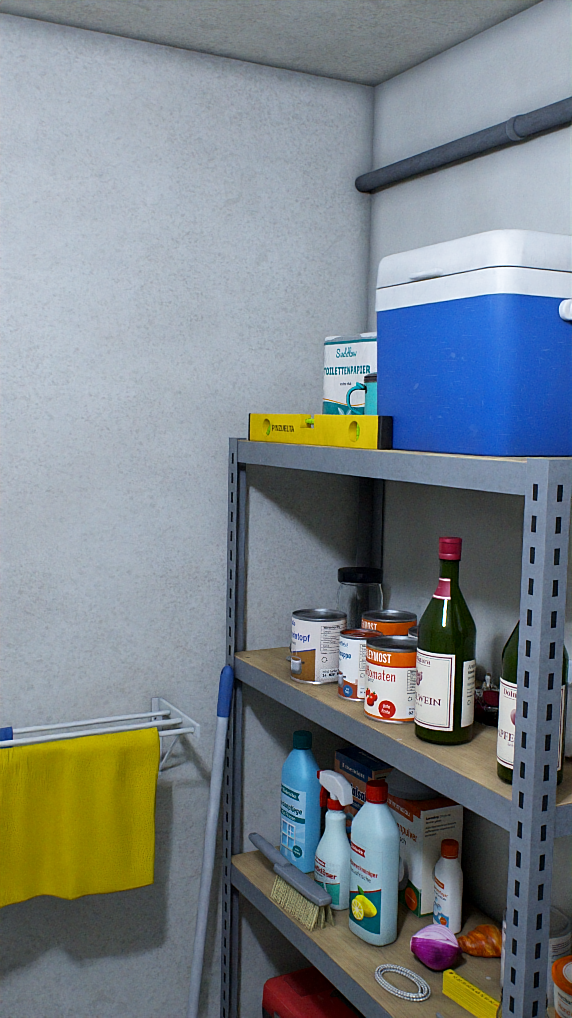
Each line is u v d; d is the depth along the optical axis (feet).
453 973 5.185
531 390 4.441
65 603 6.262
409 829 6.045
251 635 6.888
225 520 6.712
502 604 5.873
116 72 6.082
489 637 5.986
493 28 5.797
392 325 5.059
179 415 6.487
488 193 5.877
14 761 5.551
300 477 6.943
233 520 6.456
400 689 5.123
